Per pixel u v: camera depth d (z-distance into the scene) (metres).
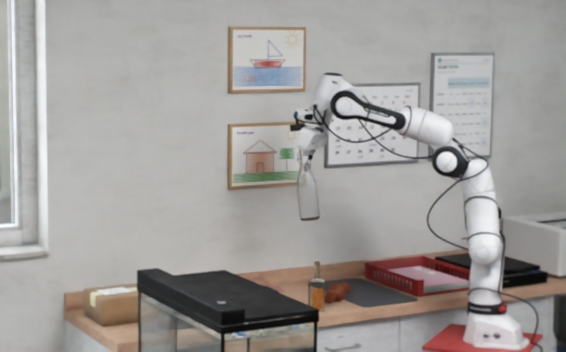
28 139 4.136
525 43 5.061
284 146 4.511
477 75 4.934
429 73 4.827
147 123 4.234
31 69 4.112
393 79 4.742
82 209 4.150
